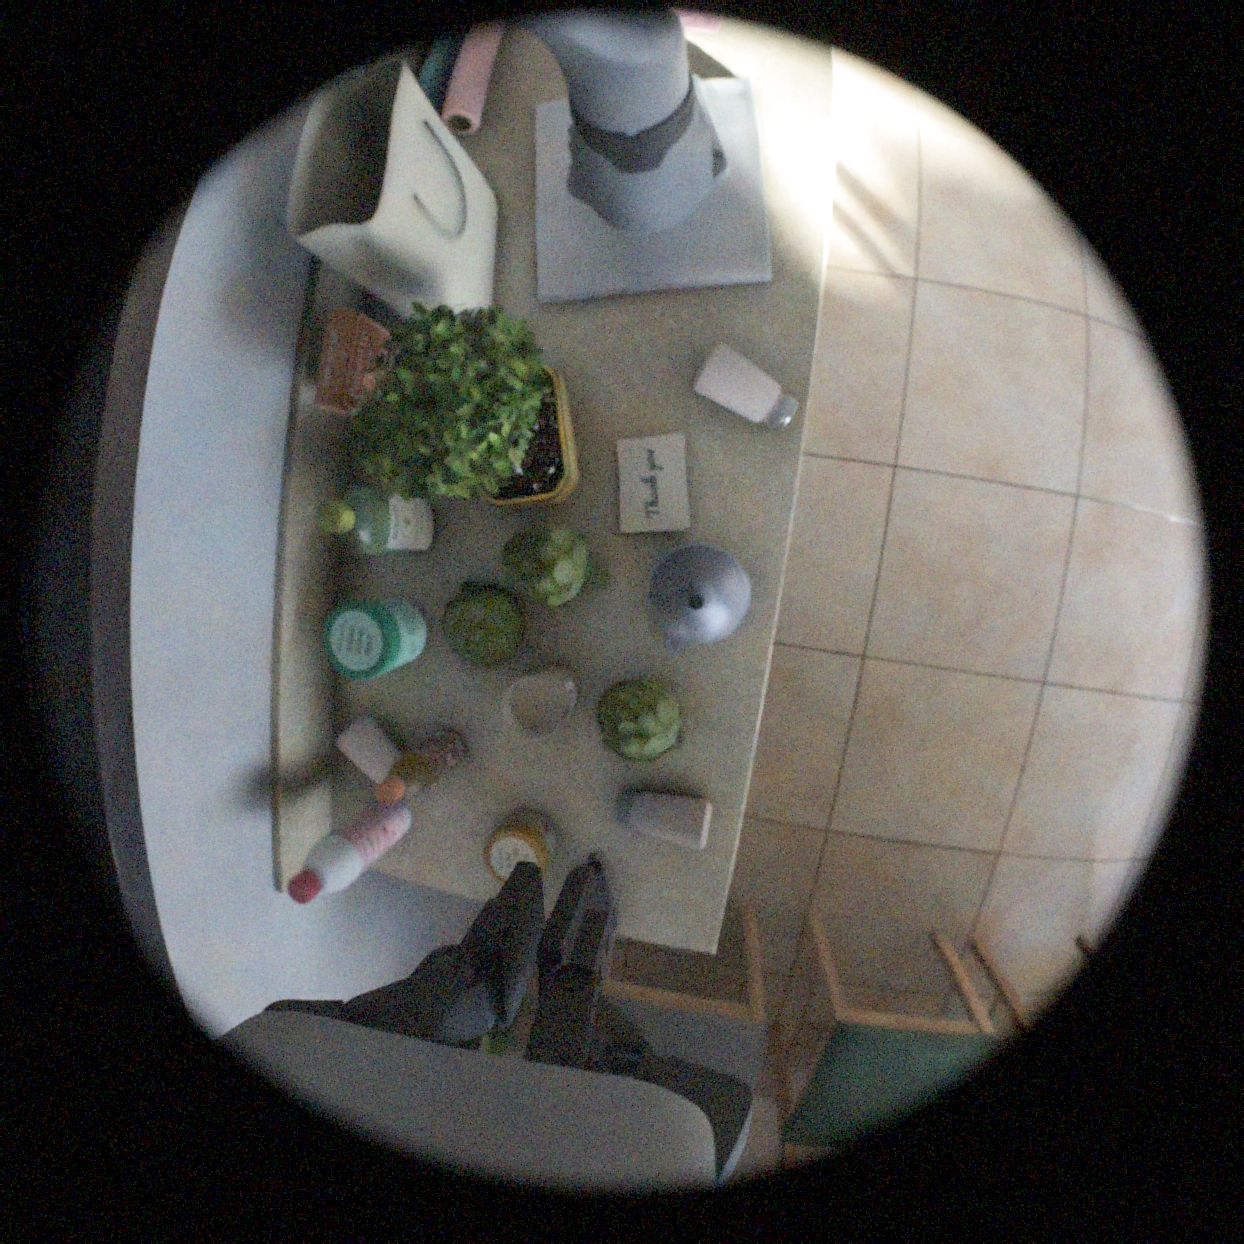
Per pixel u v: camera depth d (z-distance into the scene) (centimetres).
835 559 142.0
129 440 19.4
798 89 52.5
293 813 63.4
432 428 40.0
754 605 59.0
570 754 64.3
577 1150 6.6
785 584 144.8
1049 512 130.8
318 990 73.0
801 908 151.9
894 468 137.3
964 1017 145.8
